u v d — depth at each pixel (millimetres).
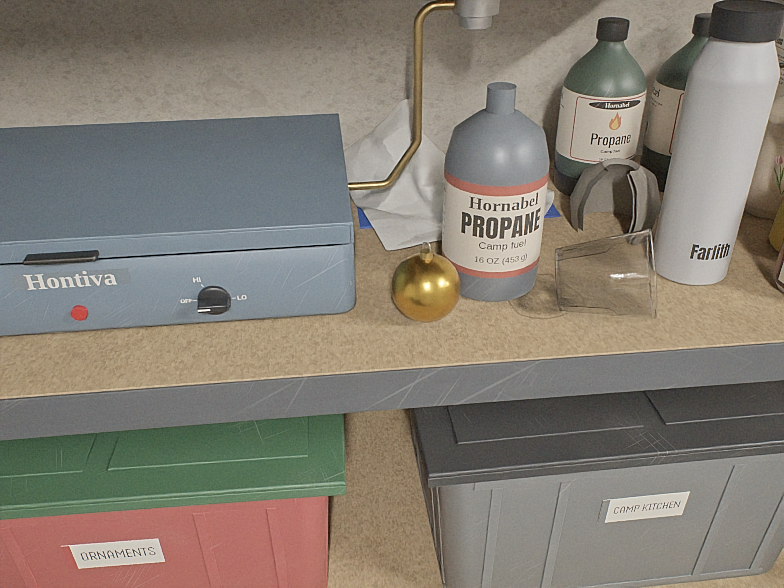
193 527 783
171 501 730
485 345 666
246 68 958
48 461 762
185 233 638
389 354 656
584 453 763
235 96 975
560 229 856
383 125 945
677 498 838
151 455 767
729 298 725
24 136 846
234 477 742
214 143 819
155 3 907
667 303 720
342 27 943
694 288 742
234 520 782
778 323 688
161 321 683
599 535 864
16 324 670
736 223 716
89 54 931
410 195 909
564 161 917
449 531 845
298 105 990
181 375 636
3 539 768
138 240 638
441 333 683
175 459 761
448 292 663
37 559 793
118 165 768
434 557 989
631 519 851
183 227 645
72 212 674
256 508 770
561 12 959
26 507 718
